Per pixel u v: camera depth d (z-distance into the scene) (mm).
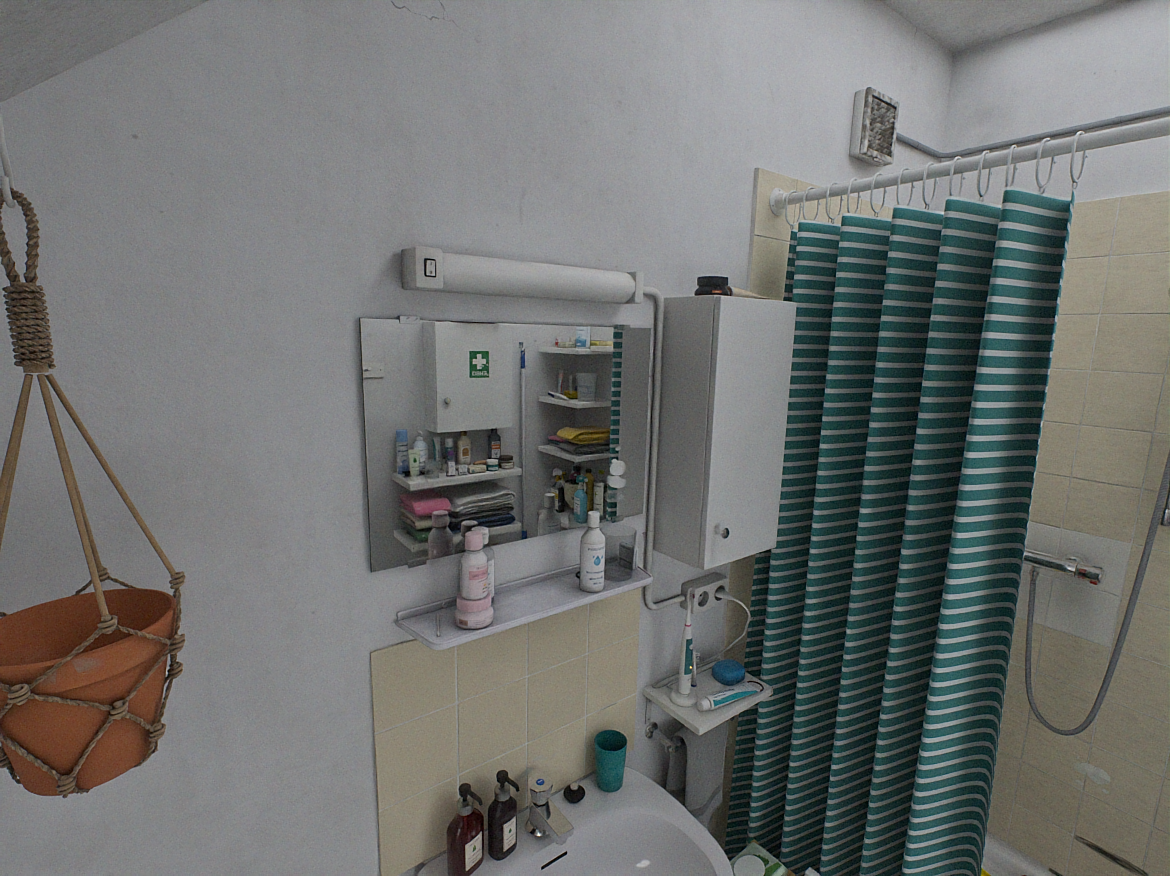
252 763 882
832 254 1300
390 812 1027
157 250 719
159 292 727
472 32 907
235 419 798
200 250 745
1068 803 1719
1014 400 1053
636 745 1409
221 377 780
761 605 1561
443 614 1005
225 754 857
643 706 1402
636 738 1405
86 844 772
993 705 1170
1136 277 1501
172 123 709
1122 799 1618
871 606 1267
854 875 1416
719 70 1227
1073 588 1664
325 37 790
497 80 943
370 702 981
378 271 879
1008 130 1699
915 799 1167
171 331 740
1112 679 1612
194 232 738
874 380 1166
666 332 1236
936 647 1110
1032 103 1649
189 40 706
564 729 1247
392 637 986
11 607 690
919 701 1244
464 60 907
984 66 1732
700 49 1187
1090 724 1660
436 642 910
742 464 1235
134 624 644
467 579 950
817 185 1471
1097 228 1553
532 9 960
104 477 723
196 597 803
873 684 1318
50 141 648
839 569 1349
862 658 1285
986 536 1090
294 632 889
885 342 1148
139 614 644
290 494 854
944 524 1175
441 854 1103
